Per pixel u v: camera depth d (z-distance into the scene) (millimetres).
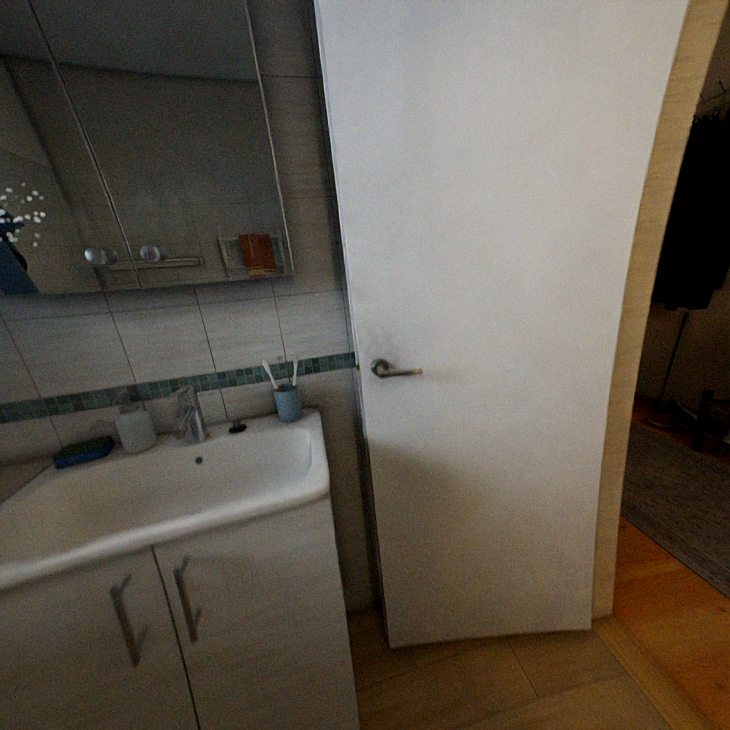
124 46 663
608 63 745
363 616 1356
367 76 719
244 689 812
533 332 908
